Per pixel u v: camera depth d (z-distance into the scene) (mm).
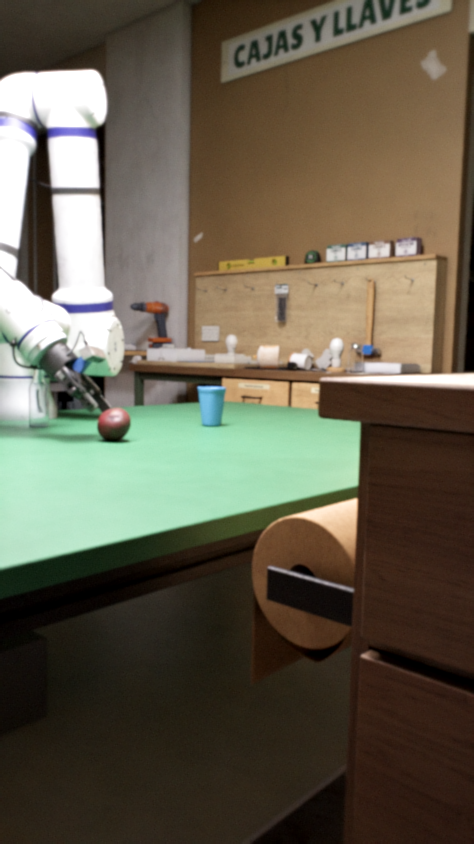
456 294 2905
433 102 2905
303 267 3253
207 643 1714
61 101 1699
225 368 3050
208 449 1418
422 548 564
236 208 3645
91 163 1763
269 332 3425
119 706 1405
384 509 585
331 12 3183
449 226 2894
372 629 600
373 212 3121
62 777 1170
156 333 4006
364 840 619
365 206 3145
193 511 877
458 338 2954
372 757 608
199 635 1761
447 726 560
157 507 894
